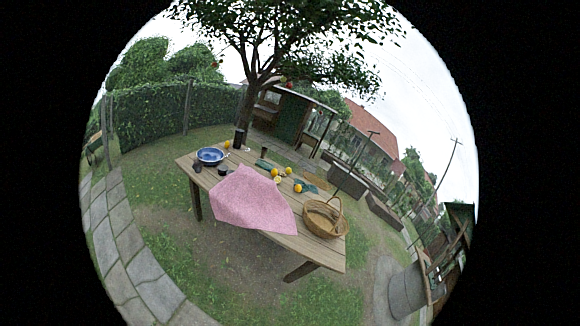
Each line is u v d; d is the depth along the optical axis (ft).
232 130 12.491
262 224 2.217
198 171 2.509
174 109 6.504
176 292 1.819
